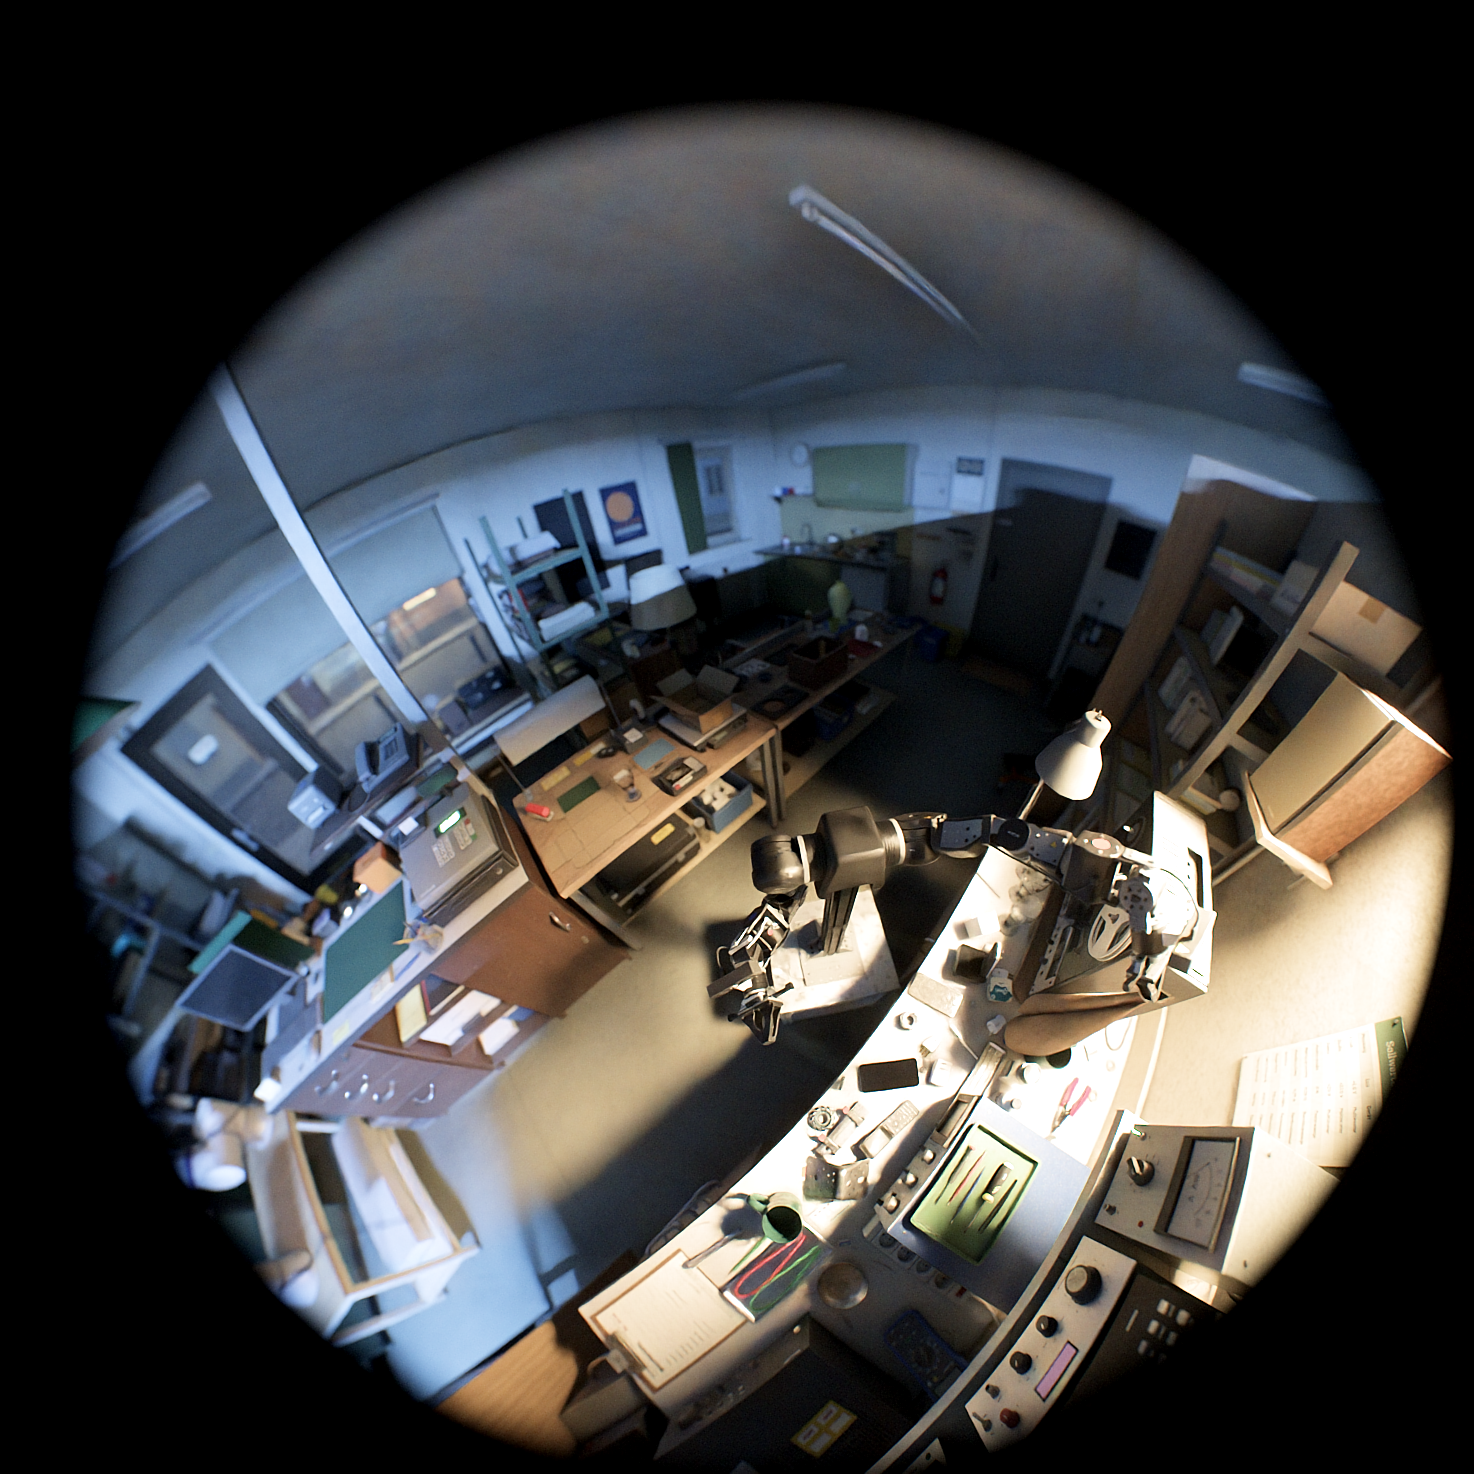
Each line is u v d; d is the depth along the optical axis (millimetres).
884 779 2368
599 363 1142
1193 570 712
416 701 910
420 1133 999
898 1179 502
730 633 4307
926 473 2450
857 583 3415
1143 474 1309
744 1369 234
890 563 3138
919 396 2038
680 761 1499
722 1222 484
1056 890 880
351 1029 619
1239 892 461
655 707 1819
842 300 794
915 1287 338
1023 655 3043
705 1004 1531
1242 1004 318
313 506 999
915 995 791
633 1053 1383
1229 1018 333
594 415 2011
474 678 2277
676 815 1750
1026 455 1851
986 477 2199
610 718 2002
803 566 3744
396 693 833
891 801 2234
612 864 1586
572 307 608
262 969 516
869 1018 1409
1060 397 1353
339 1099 604
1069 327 608
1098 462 1496
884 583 3207
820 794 2340
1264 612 333
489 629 2592
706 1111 1201
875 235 387
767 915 804
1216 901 533
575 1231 814
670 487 2903
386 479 1275
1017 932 854
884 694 2813
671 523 3155
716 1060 1352
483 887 907
